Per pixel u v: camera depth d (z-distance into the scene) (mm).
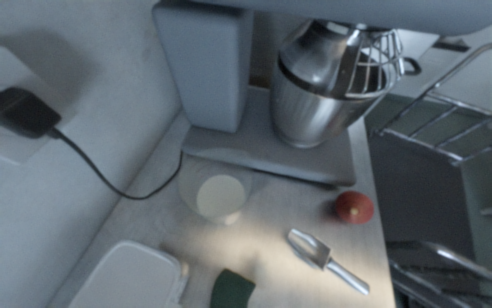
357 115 282
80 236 306
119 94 312
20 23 179
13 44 178
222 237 342
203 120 394
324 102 254
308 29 245
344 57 361
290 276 313
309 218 370
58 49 214
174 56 271
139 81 350
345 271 300
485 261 1137
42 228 245
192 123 413
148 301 216
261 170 429
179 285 252
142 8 315
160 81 412
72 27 222
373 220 375
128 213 359
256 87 610
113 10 266
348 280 298
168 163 427
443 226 966
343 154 407
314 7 181
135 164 398
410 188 1085
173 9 223
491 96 1703
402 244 631
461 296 678
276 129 426
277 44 517
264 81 635
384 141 1288
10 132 162
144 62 350
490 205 1355
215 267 315
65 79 228
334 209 384
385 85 279
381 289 308
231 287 279
